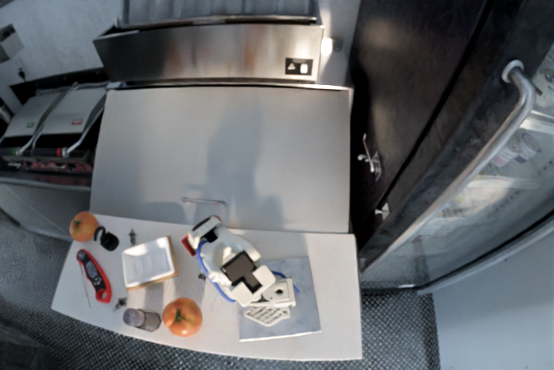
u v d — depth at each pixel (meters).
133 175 0.598
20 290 1.217
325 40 0.757
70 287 0.459
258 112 0.615
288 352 0.420
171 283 0.492
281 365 1.152
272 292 0.409
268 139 0.606
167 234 0.560
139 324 0.374
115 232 0.554
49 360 0.924
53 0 0.595
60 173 0.778
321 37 0.520
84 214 0.517
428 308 1.298
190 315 0.406
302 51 0.553
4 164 0.795
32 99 0.752
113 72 0.596
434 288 1.196
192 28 0.508
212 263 0.283
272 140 0.606
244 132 0.609
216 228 0.361
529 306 0.604
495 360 0.682
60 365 0.987
